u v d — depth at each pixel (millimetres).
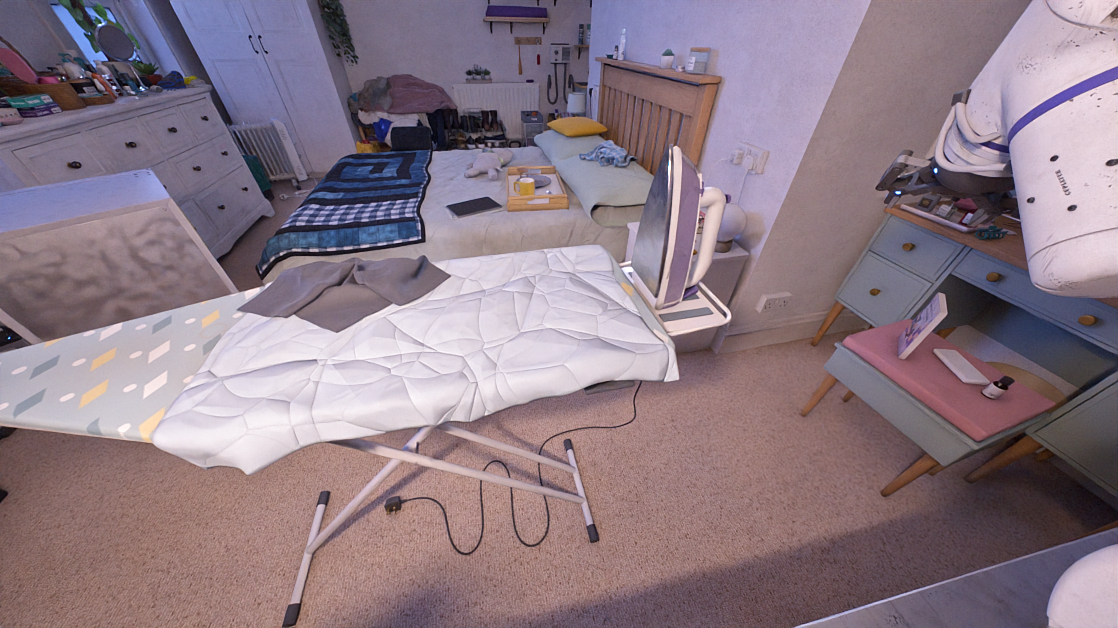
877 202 1399
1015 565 332
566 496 1128
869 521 1174
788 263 1501
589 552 1093
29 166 1409
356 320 608
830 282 1654
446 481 1260
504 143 4236
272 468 1289
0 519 1145
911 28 1001
